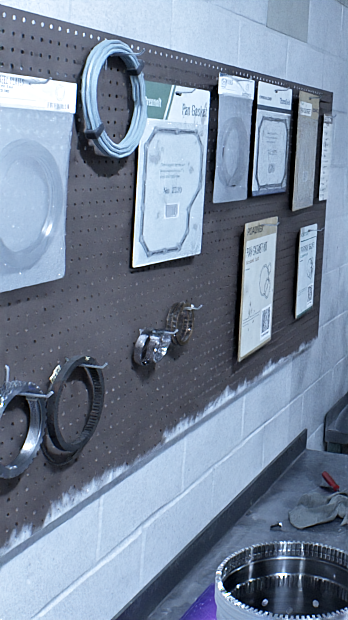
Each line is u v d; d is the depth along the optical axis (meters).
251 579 1.641
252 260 2.441
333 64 3.301
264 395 2.799
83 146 1.622
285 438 3.047
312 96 2.908
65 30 1.540
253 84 2.335
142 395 1.918
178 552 2.236
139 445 1.921
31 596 1.616
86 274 1.663
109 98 1.699
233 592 1.597
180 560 2.222
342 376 3.769
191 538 2.313
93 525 1.816
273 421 2.907
